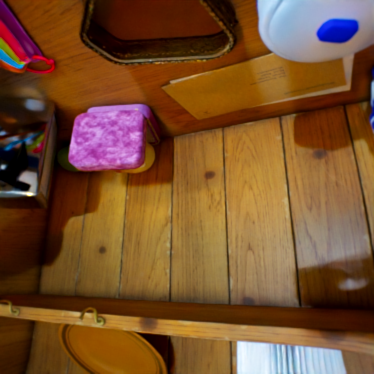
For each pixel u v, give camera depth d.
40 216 0.657
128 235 0.572
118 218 0.594
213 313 0.352
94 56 0.379
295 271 0.436
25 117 0.464
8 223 0.589
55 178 0.703
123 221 0.587
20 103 0.469
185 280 0.499
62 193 0.679
